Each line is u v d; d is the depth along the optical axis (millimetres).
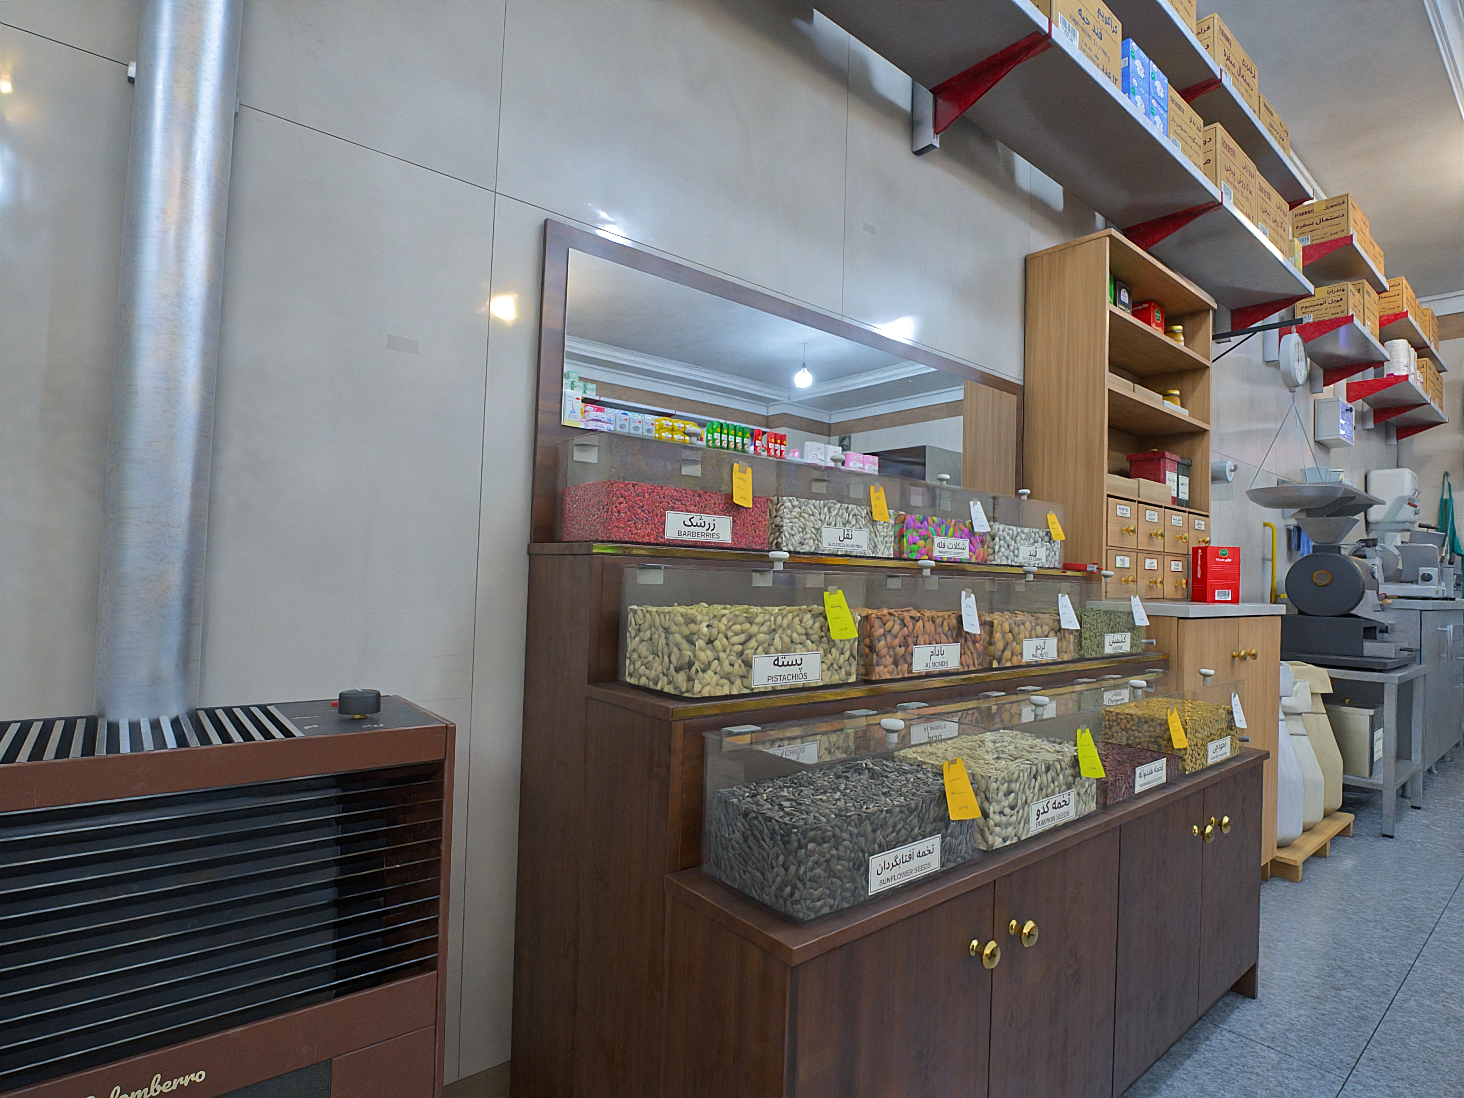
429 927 877
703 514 1212
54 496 864
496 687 1205
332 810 810
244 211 986
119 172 901
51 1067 649
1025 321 2240
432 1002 847
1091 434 2073
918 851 887
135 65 899
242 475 985
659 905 912
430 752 848
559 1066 1085
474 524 1184
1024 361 2245
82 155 879
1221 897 1528
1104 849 1185
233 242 978
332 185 1054
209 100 872
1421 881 2386
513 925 1221
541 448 1240
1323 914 2129
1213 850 1497
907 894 866
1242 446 3505
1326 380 4225
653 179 1401
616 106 1351
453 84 1163
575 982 1060
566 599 1130
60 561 867
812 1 1569
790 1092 745
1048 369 2178
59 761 644
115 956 690
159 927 711
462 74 1172
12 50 837
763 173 1578
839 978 791
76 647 876
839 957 791
